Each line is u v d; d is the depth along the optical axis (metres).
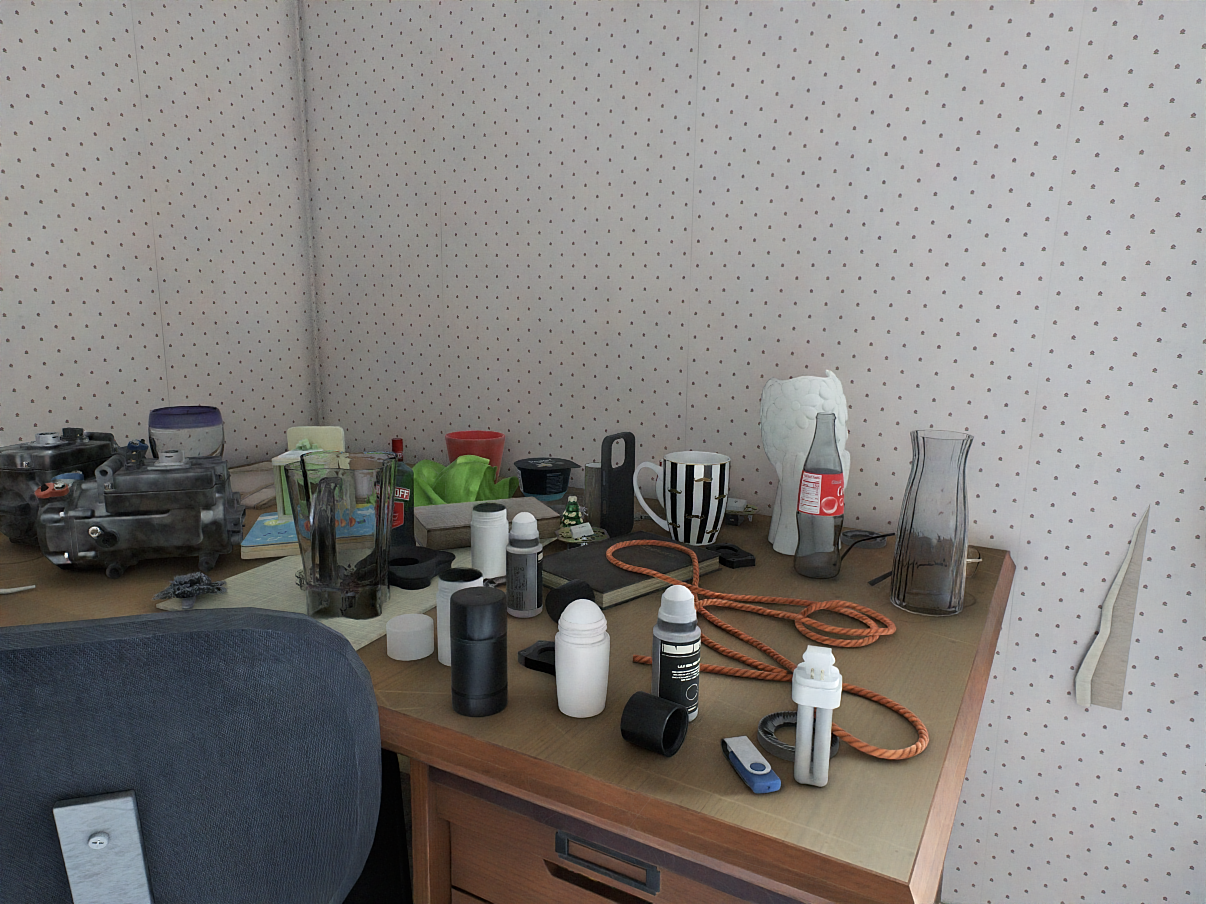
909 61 1.181
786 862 0.551
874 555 1.169
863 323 1.268
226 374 1.656
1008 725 1.262
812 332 1.308
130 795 0.554
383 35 1.616
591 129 1.435
